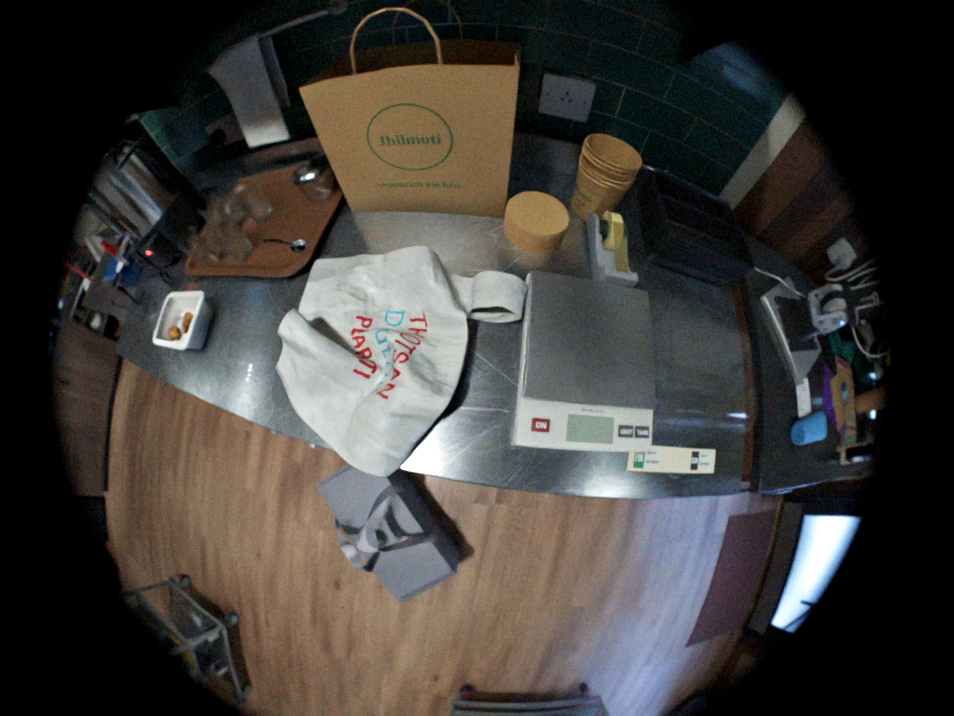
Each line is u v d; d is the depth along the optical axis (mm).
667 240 373
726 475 351
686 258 393
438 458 378
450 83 241
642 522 1121
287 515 1150
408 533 886
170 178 359
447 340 393
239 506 1147
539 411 362
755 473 342
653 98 303
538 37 259
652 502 1145
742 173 349
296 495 1180
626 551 1085
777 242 447
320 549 1108
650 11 141
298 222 493
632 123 376
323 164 445
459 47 269
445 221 480
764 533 999
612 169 346
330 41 264
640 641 906
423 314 410
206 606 911
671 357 409
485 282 400
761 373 379
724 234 393
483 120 293
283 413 394
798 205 310
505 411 393
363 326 422
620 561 1072
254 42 180
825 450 316
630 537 1104
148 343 438
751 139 263
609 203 421
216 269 452
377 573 841
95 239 646
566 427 356
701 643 822
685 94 263
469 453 379
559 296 393
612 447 347
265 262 469
